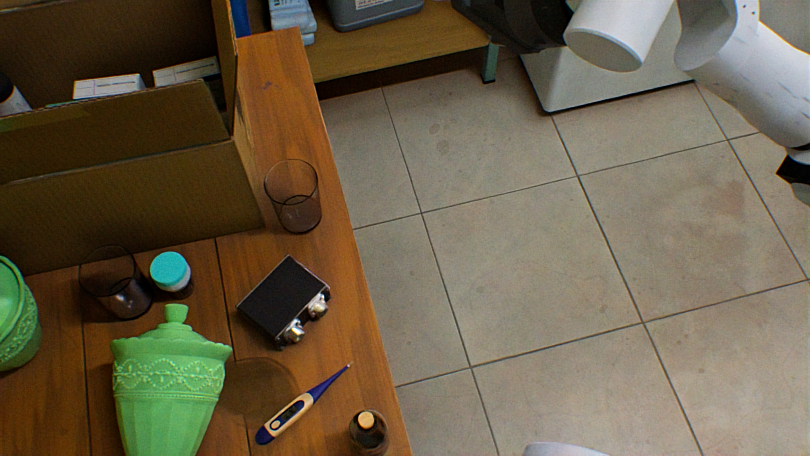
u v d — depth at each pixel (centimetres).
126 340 77.0
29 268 92.4
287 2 184.3
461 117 199.5
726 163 190.5
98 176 79.6
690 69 61.8
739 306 172.1
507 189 188.6
